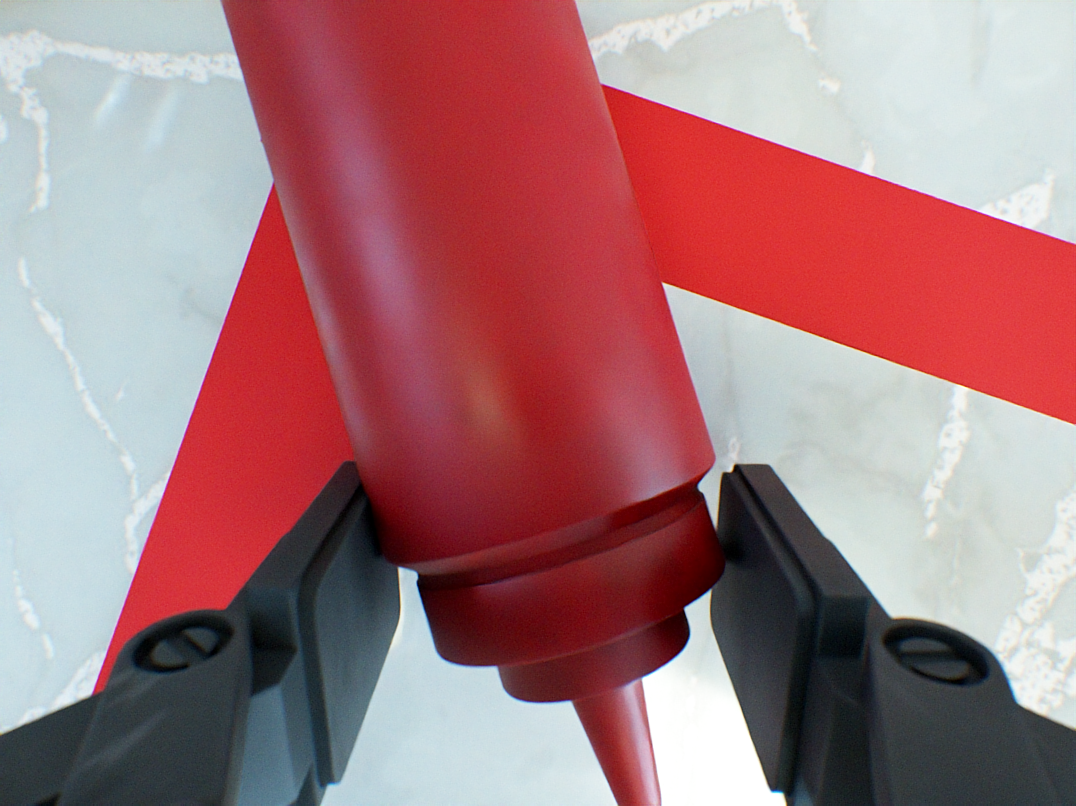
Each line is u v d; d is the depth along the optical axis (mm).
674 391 94
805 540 85
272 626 77
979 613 136
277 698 73
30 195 142
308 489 139
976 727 59
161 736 58
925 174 139
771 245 139
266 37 92
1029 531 137
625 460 86
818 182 139
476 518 85
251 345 140
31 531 140
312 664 80
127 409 140
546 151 88
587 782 137
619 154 102
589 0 141
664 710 137
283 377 139
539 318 85
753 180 139
